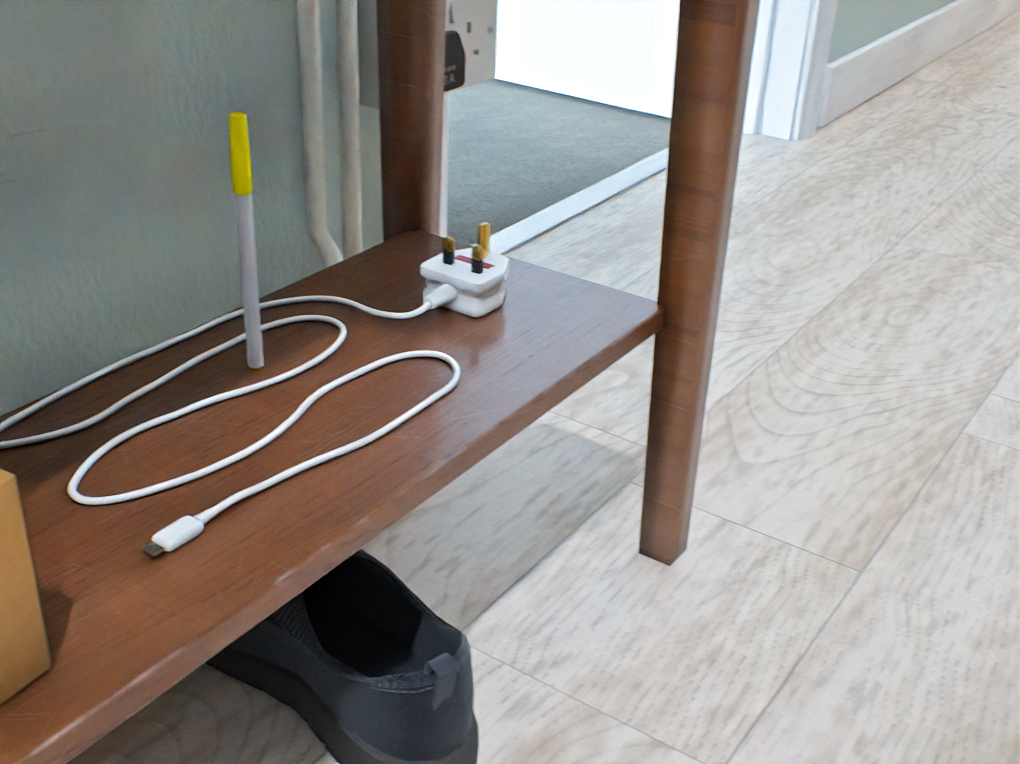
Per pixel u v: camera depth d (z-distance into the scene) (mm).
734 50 679
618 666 763
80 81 728
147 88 771
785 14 1706
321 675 670
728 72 681
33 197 725
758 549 879
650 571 851
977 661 779
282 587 516
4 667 436
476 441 619
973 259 1389
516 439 1003
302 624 668
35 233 734
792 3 1695
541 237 1404
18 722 435
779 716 729
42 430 612
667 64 1800
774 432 1028
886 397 1089
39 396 774
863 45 1923
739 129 719
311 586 780
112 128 758
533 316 750
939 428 1043
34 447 597
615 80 1865
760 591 835
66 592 500
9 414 624
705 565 860
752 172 1640
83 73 728
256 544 533
